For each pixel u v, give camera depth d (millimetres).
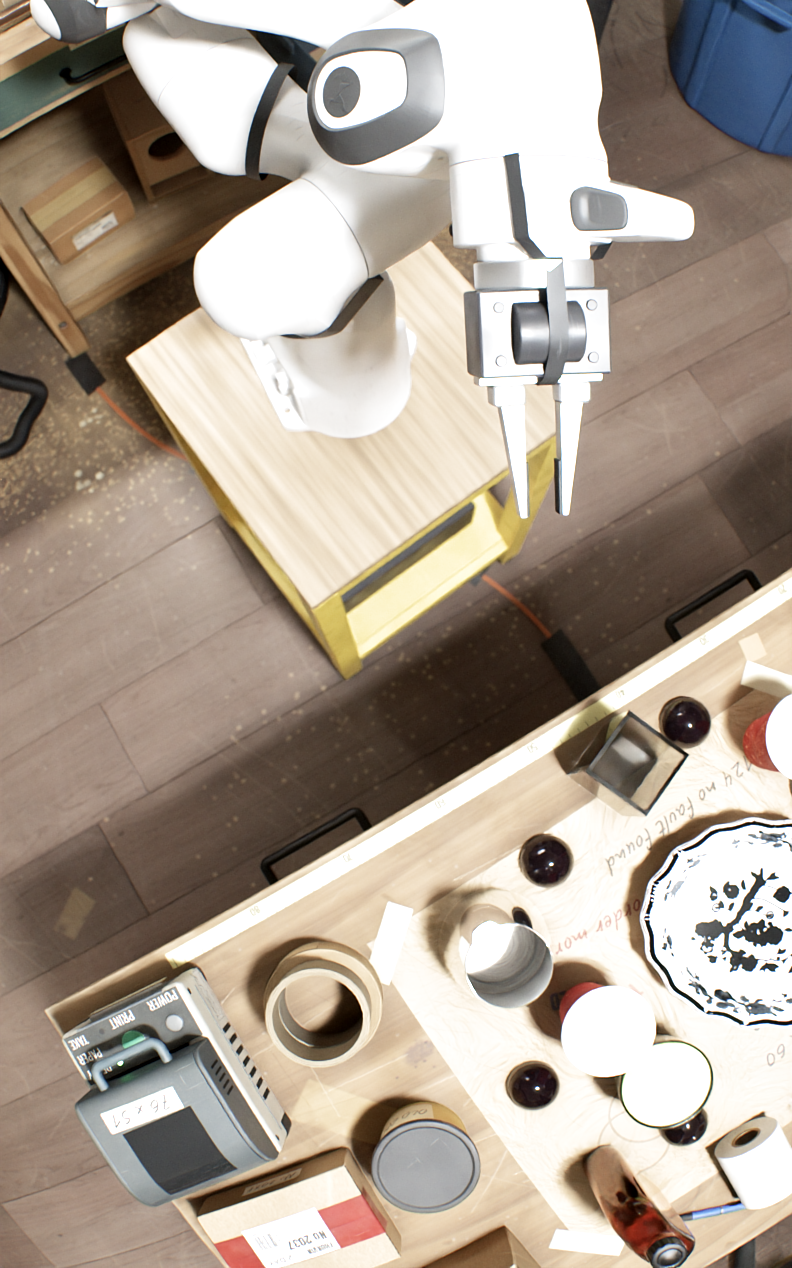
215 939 903
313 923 908
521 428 566
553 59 469
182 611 1829
